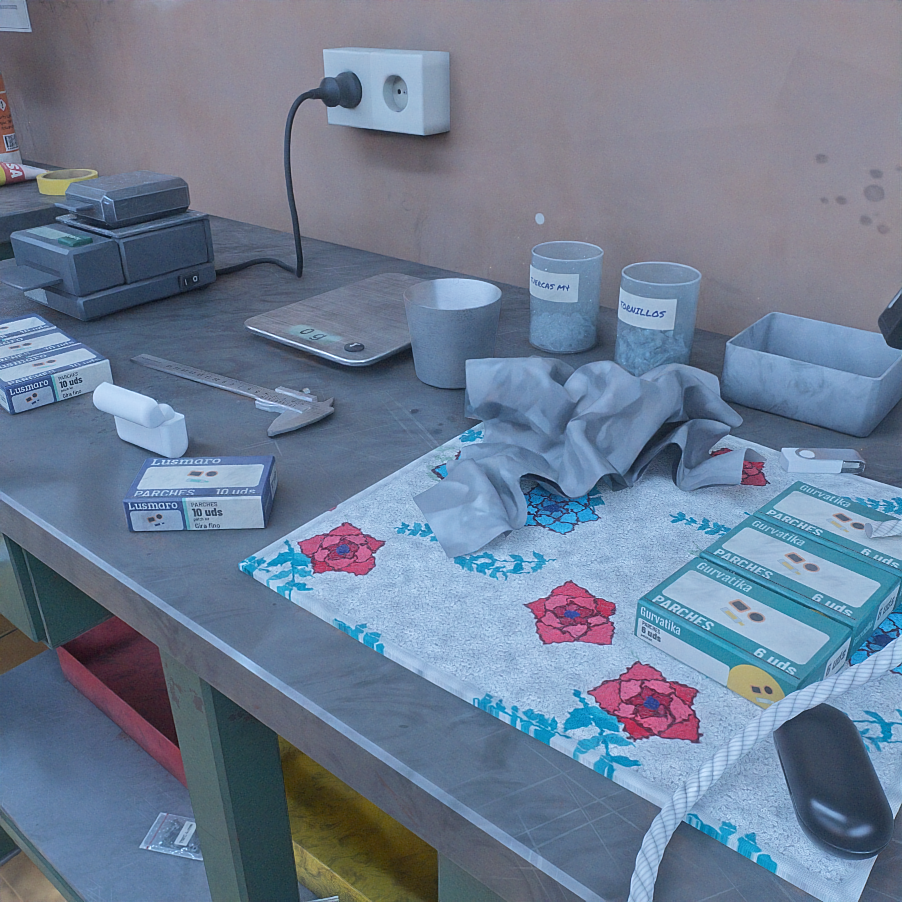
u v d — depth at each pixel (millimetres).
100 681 1170
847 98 725
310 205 1193
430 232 1072
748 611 441
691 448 610
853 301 781
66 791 1097
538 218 964
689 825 364
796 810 350
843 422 667
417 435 679
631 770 384
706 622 434
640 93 837
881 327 338
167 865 1004
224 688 482
